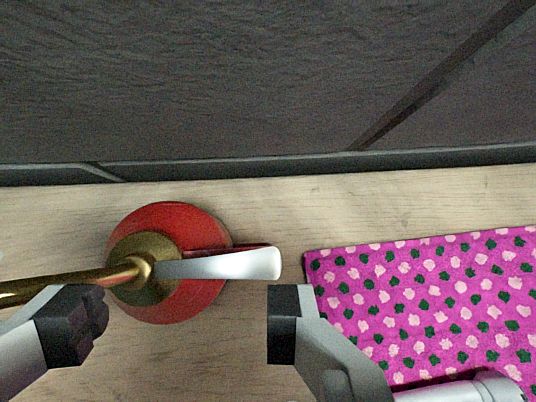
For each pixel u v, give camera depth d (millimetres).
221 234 215
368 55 120
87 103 149
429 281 285
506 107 188
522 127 230
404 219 293
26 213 280
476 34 121
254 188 290
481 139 252
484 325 283
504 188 299
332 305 279
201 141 213
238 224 286
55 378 269
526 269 289
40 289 112
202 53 113
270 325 87
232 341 277
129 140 205
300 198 291
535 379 281
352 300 280
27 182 322
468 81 149
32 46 109
